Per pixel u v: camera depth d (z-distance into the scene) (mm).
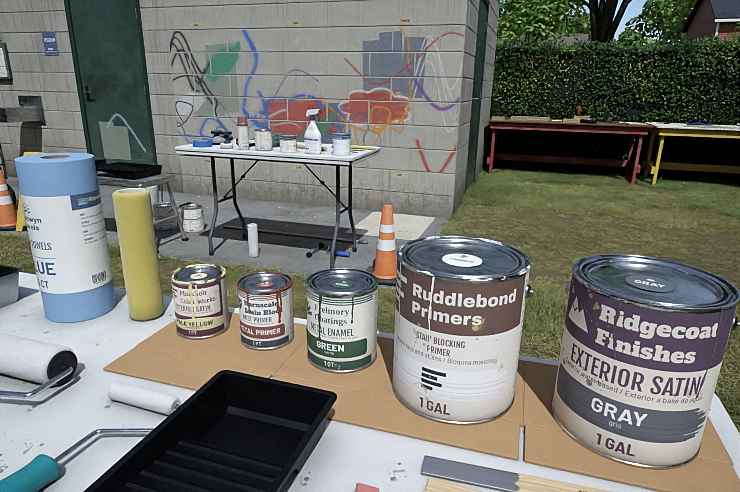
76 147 5664
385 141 4540
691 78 6366
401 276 618
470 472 544
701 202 5188
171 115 5162
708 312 495
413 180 4565
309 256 3432
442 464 554
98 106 5427
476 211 4826
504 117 6532
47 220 812
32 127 5782
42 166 787
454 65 4172
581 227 4341
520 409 650
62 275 843
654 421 534
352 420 623
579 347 573
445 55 4171
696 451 567
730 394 1972
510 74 7033
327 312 698
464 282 561
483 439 593
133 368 727
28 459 556
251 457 538
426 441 596
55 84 5502
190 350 779
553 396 679
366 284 742
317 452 575
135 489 480
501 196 5383
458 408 611
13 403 652
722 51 6199
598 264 626
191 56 4894
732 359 2242
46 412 635
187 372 720
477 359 590
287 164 4910
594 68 6686
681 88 6421
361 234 3986
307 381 703
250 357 762
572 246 3812
